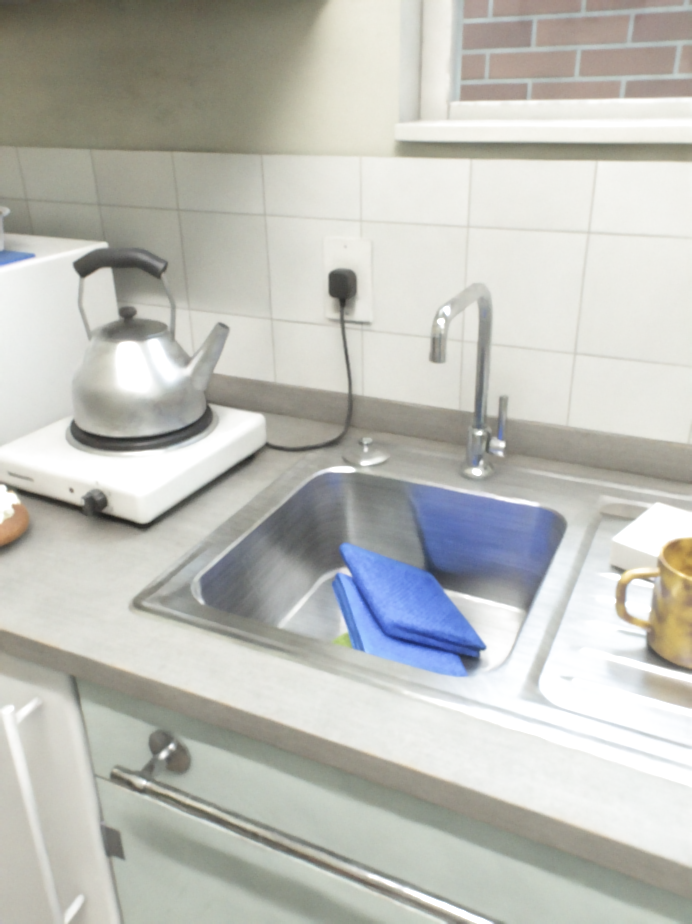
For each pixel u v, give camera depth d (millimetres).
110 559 894
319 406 1232
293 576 1049
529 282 1026
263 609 988
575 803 586
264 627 773
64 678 815
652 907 591
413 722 660
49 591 840
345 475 1089
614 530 938
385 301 1123
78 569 877
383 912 731
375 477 1073
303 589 1078
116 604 817
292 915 795
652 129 891
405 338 1132
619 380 1027
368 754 633
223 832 791
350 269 1111
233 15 1064
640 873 561
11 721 808
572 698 688
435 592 1023
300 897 778
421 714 668
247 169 1134
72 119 1236
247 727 684
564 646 751
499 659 959
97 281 1195
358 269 1112
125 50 1151
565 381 1058
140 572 869
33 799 857
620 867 567
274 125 1099
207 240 1209
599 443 1063
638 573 715
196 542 923
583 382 1048
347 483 1093
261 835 680
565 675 715
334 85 1042
